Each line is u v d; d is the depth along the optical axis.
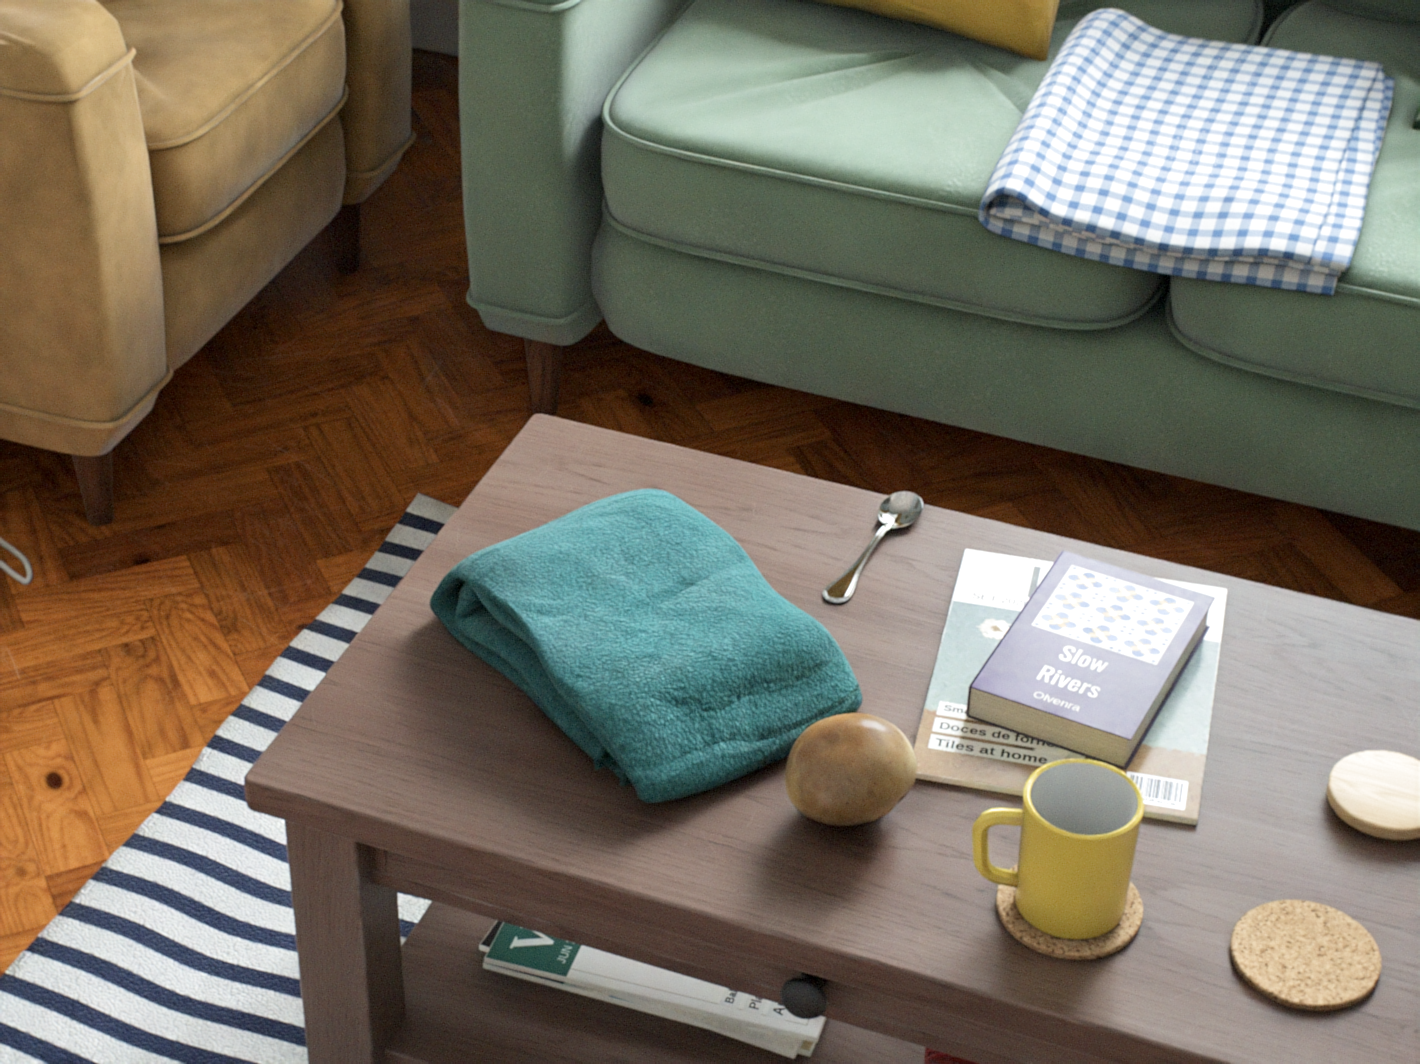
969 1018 1.779
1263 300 2.563
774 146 2.695
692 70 2.818
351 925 1.995
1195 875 1.856
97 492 2.857
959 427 3.075
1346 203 2.584
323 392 3.108
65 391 2.714
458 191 3.501
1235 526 2.927
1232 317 2.588
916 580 2.125
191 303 2.848
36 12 2.553
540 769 1.933
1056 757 1.945
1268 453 2.685
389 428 3.050
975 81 2.816
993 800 1.915
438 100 3.709
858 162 2.671
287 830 1.961
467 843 1.869
